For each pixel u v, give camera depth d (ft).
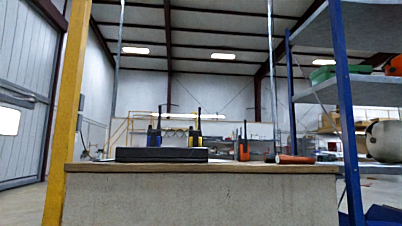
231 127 23.908
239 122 24.106
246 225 2.879
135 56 46.660
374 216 4.469
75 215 2.670
